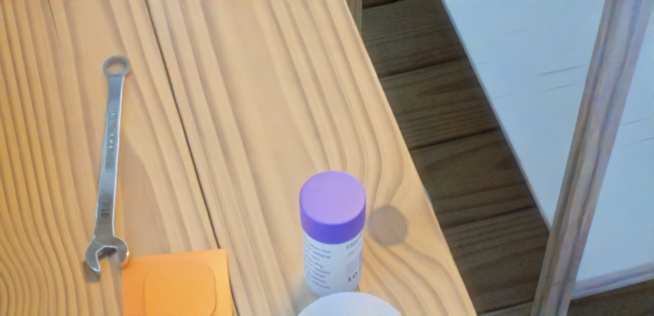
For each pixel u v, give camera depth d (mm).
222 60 845
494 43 1753
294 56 848
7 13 868
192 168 795
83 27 861
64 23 863
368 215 775
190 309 733
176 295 738
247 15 868
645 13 1167
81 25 862
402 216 774
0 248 759
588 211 1414
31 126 812
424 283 747
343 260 709
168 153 801
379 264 755
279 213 775
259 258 756
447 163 1919
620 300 1784
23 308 736
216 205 778
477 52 1744
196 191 784
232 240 764
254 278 748
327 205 684
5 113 818
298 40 856
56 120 815
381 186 787
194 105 823
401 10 2098
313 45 853
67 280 747
